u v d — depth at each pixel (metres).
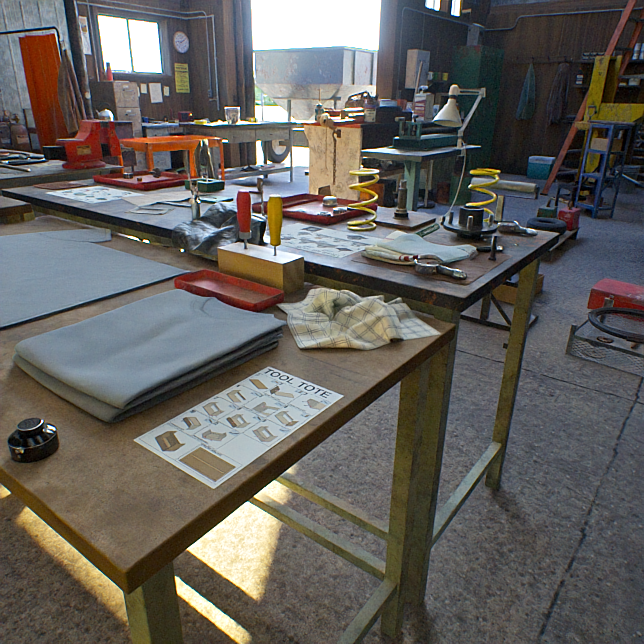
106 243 1.461
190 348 0.786
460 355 2.653
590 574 1.439
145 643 0.566
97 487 0.558
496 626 1.292
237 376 0.783
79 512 0.525
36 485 0.560
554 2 8.088
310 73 8.576
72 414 0.684
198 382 0.755
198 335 0.829
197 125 6.539
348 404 0.718
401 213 1.507
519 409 2.199
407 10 6.706
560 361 2.610
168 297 0.982
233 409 0.700
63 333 0.823
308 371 0.801
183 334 0.830
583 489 1.753
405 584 1.220
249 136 6.998
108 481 0.567
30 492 0.551
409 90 7.220
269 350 0.865
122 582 0.469
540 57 8.275
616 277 3.869
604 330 2.667
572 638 1.267
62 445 0.624
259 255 1.125
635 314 2.884
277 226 1.091
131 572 0.467
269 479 0.607
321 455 1.897
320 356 0.848
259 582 1.398
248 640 1.249
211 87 8.718
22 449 0.584
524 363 2.584
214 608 1.325
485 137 8.572
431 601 1.354
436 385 1.096
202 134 6.680
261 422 0.673
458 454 1.915
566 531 1.581
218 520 0.549
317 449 1.929
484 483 1.773
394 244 1.230
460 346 2.750
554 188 7.726
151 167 4.060
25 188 1.970
